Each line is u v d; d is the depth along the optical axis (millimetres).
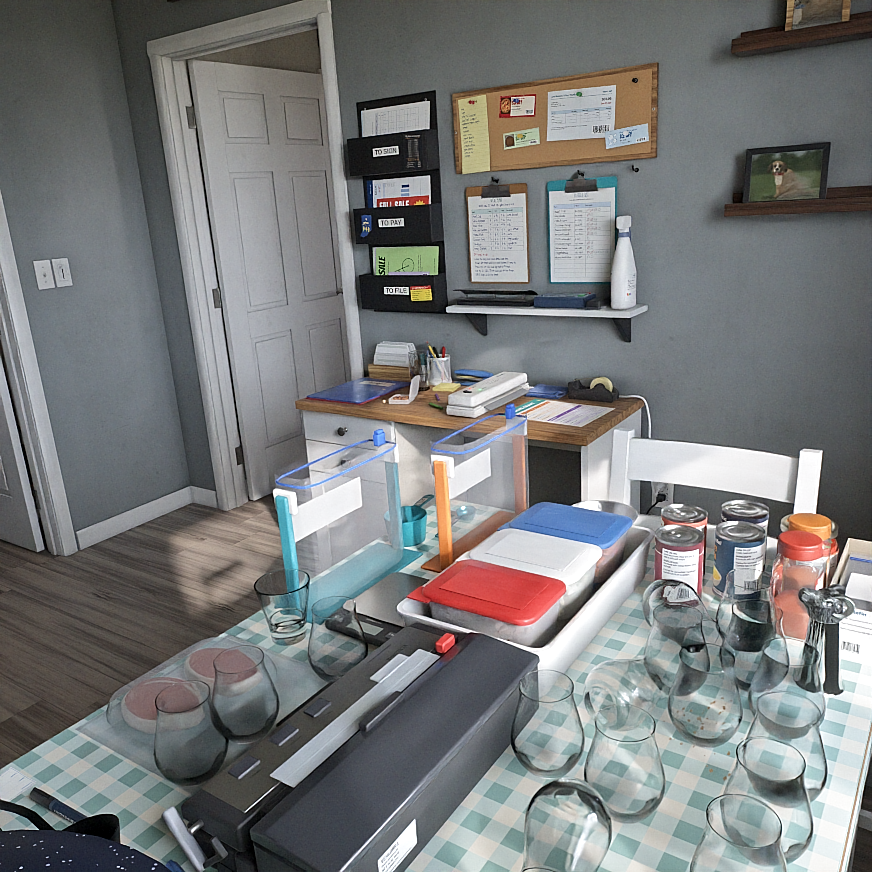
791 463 1393
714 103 2126
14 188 3084
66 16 3176
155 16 3205
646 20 2165
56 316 3285
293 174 3860
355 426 2604
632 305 2333
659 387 2435
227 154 3523
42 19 3099
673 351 2379
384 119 2714
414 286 2759
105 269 3445
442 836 830
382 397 2669
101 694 2413
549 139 2395
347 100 2791
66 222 3275
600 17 2231
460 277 2731
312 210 3985
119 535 3619
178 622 2810
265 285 3797
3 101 3013
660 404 2449
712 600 1260
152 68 3279
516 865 788
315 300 4078
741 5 2027
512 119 2449
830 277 2085
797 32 1890
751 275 2194
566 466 2701
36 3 3073
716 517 2448
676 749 934
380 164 2698
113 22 3345
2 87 3005
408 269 2824
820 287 2105
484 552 1229
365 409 2529
